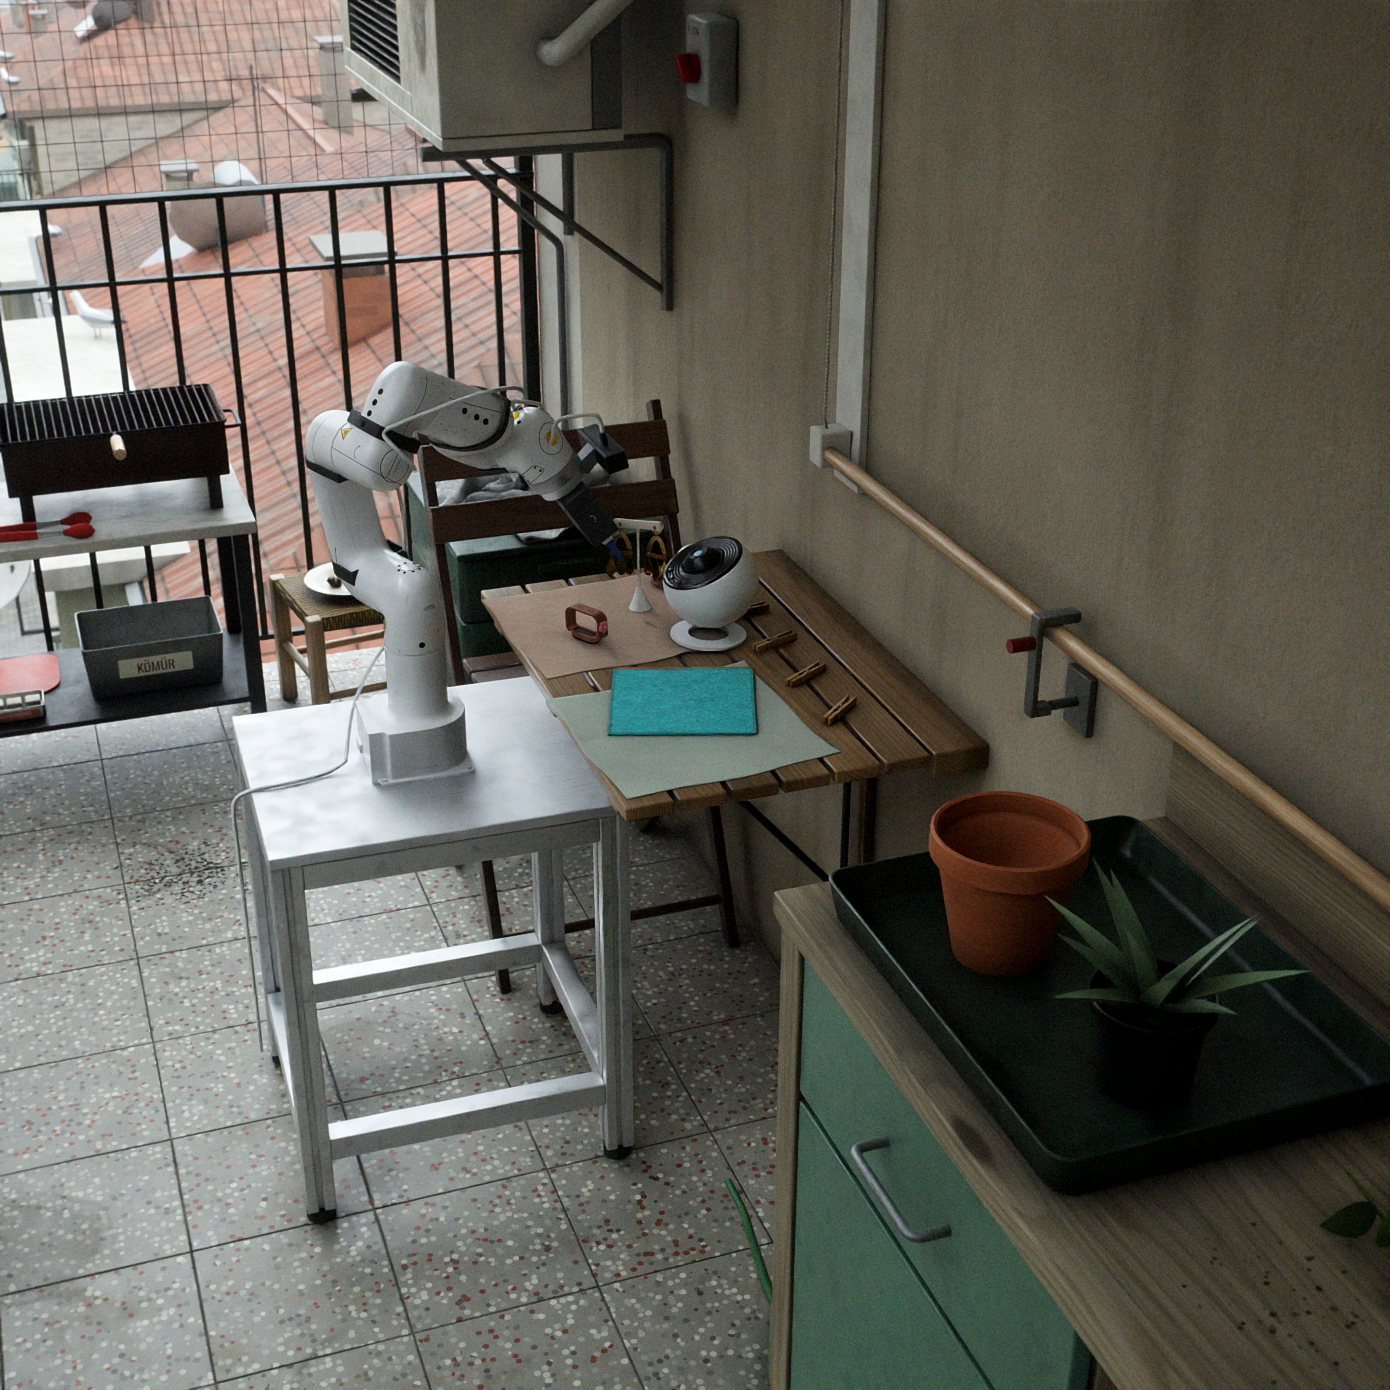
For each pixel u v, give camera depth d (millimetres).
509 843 2527
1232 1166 1502
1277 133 1682
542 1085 2744
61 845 3600
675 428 3351
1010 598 2161
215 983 3206
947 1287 1618
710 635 2670
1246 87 1713
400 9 3061
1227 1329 1348
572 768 2641
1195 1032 1511
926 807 2593
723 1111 2914
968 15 2164
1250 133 1718
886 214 2438
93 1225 2685
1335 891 1733
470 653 3430
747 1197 2745
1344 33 1581
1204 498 1870
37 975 3223
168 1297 2563
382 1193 2747
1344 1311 1364
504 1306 2551
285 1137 2855
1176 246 1851
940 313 2338
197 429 3619
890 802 2706
